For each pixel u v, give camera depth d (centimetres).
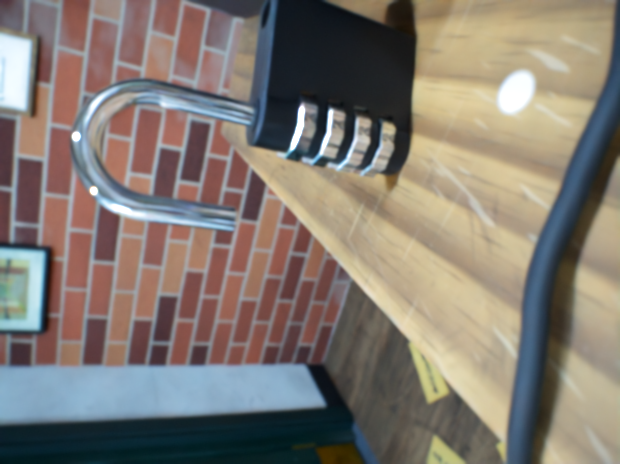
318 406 182.3
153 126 142.0
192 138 148.2
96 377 162.8
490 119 13.2
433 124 15.7
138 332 169.1
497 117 12.9
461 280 13.5
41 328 151.8
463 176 13.9
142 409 154.4
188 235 161.3
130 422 145.7
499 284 12.1
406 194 16.7
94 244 149.7
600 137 8.9
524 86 12.1
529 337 9.5
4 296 143.5
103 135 137.5
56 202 139.9
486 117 13.3
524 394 9.5
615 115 8.8
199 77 141.4
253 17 45.7
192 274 168.1
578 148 9.2
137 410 153.3
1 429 128.6
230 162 156.4
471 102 14.0
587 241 9.9
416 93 16.9
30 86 123.6
